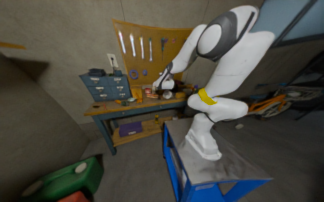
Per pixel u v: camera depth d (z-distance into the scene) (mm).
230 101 441
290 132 1769
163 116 1739
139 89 994
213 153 565
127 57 990
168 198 939
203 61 1338
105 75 930
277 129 1808
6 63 854
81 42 884
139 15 896
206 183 490
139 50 990
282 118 2080
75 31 851
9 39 832
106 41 912
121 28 881
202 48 337
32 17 799
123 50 953
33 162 877
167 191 971
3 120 769
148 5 889
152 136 1501
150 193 960
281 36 1560
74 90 1057
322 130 1856
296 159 1389
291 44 1657
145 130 1380
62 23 825
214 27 303
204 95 450
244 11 311
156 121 1546
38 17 801
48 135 969
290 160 1368
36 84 965
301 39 1670
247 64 330
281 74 1997
